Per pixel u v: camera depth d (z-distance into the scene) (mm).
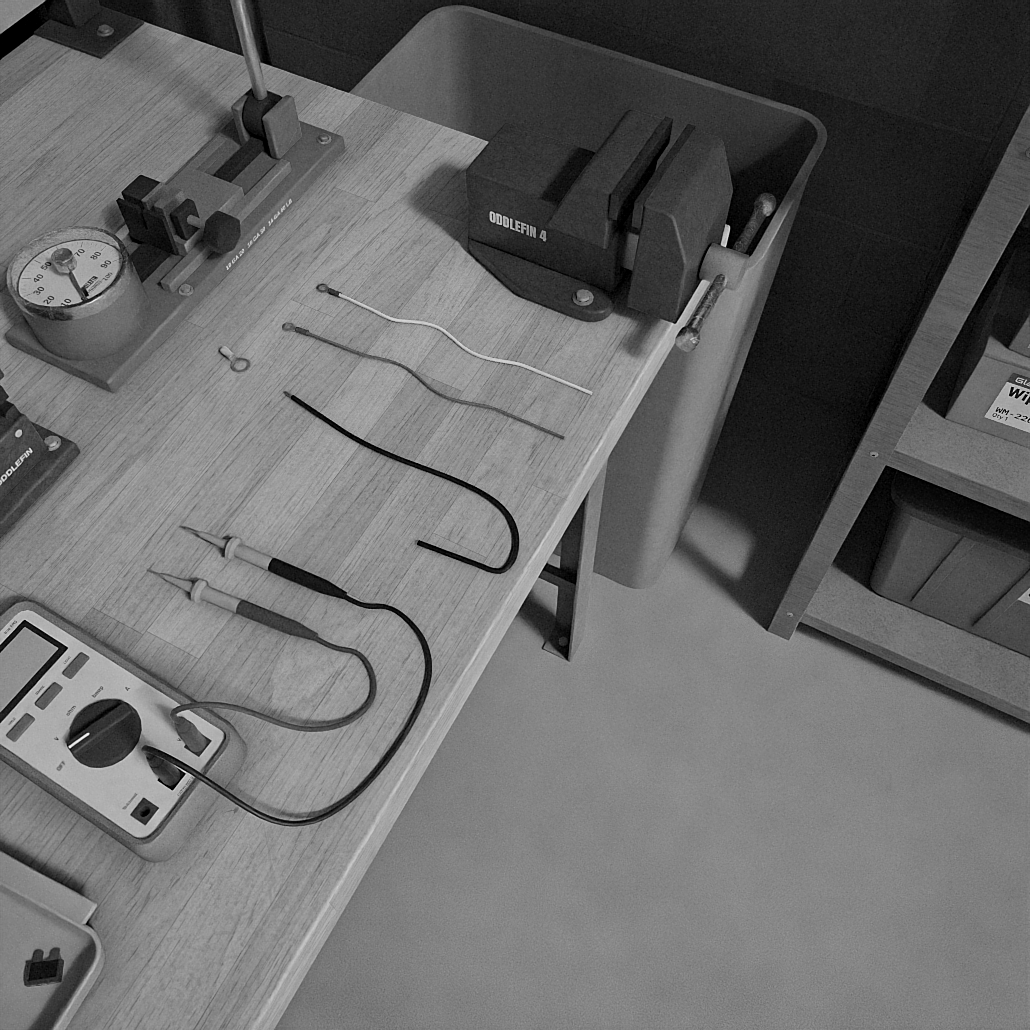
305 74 1878
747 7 1374
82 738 604
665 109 1227
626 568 1621
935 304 990
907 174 1452
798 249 1646
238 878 603
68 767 608
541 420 788
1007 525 1278
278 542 728
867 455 1203
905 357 1059
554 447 774
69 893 575
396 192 928
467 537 731
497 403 797
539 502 747
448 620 695
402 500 748
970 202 1391
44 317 757
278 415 790
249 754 644
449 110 1368
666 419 1255
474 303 854
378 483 756
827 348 1782
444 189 930
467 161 951
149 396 799
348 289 862
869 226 1549
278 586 709
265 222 889
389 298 857
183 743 616
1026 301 1141
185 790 601
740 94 1167
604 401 798
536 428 784
